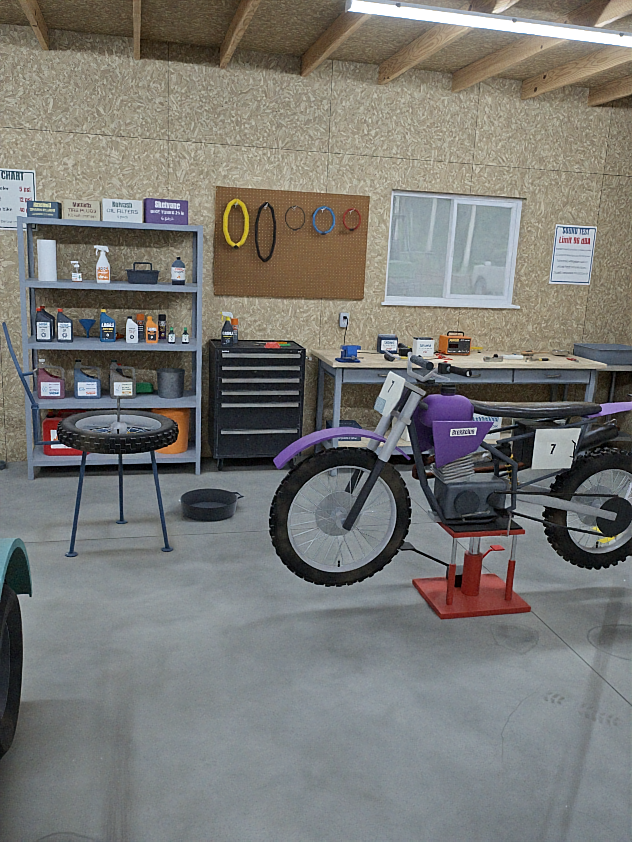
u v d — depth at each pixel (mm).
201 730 2587
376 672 2991
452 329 6132
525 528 4649
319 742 2553
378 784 2366
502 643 3259
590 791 2378
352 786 2351
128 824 2158
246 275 5597
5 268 5207
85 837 2104
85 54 5016
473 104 5734
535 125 5893
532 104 5847
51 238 5233
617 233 6290
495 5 3724
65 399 5187
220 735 2566
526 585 3845
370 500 5035
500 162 5895
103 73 5069
